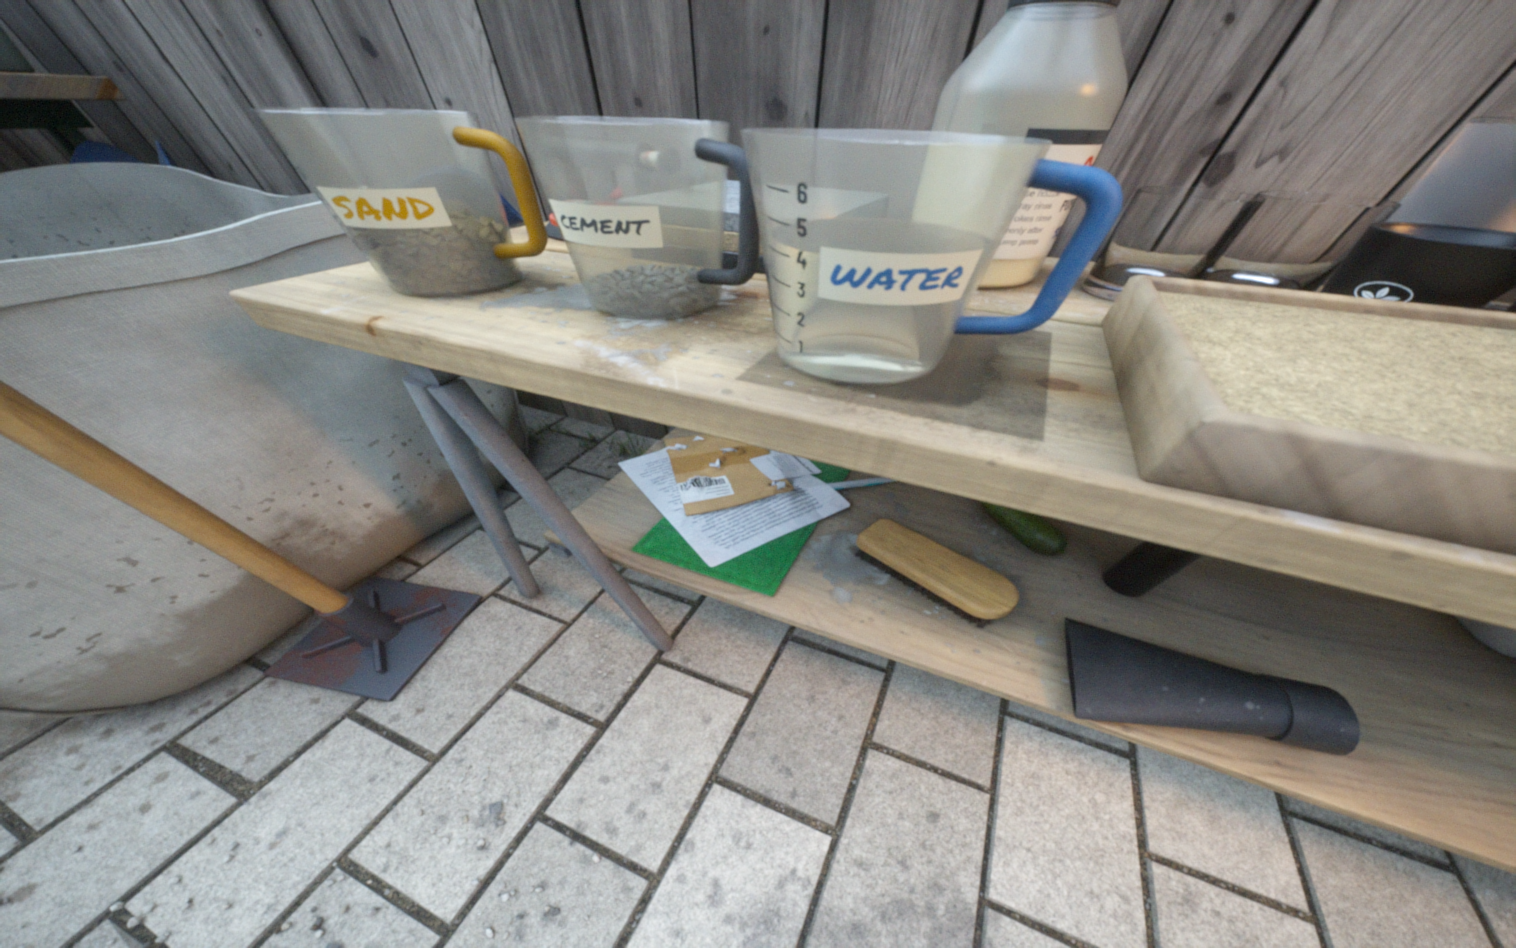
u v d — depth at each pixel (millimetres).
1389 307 290
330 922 487
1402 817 381
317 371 632
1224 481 192
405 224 320
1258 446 176
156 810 558
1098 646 474
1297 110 401
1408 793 395
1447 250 281
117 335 475
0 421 361
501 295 378
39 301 430
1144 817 578
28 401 371
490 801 572
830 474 714
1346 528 184
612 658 724
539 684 690
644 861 531
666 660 725
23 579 478
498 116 666
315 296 366
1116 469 212
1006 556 595
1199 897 517
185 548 564
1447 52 355
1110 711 427
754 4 478
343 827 549
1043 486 218
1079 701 436
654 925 490
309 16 659
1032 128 324
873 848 545
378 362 681
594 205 274
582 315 347
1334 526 185
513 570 699
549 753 616
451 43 615
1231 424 174
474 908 497
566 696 677
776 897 510
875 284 211
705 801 578
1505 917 511
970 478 231
